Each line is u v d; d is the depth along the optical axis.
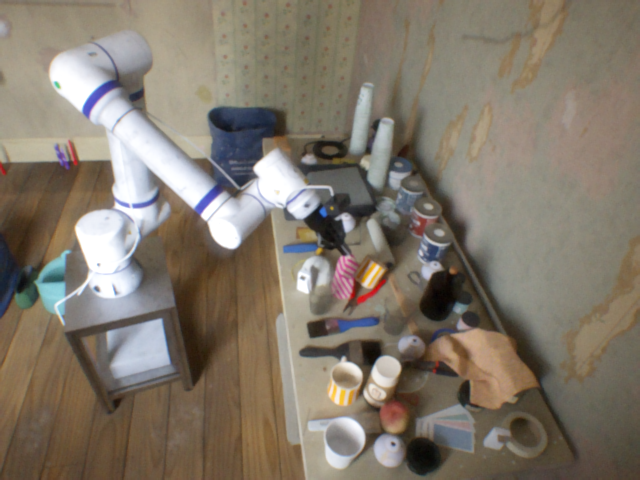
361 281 1.496
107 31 2.769
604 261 1.089
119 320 1.600
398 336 1.416
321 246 1.289
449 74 1.833
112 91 1.163
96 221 1.546
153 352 1.911
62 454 1.810
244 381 2.121
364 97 1.989
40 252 2.605
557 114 1.225
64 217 2.840
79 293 1.566
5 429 1.860
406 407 1.169
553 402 1.296
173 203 3.030
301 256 1.640
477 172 1.657
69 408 1.951
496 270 1.563
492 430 1.137
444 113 1.895
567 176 1.200
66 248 2.646
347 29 3.001
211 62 3.003
